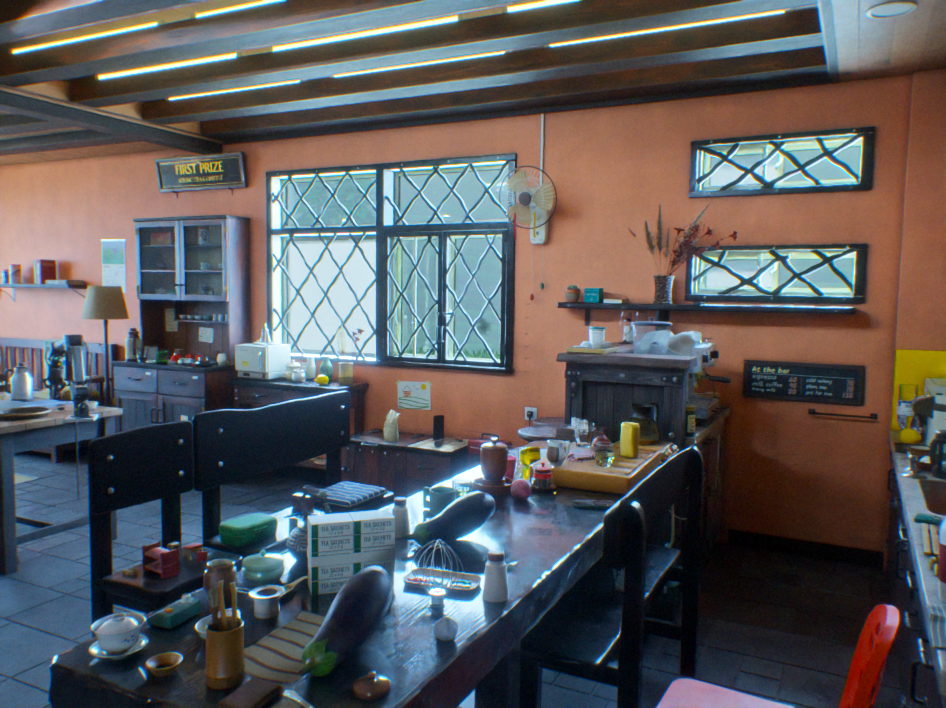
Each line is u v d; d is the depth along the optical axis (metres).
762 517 4.376
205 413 3.040
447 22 3.678
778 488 4.326
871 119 3.993
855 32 3.282
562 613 2.396
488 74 4.093
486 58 4.092
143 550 2.696
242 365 5.622
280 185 5.918
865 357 4.081
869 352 4.071
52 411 4.231
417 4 3.081
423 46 3.655
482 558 2.048
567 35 3.428
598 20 3.265
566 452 2.829
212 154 5.982
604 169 4.649
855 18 3.118
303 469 5.870
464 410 5.208
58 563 4.025
